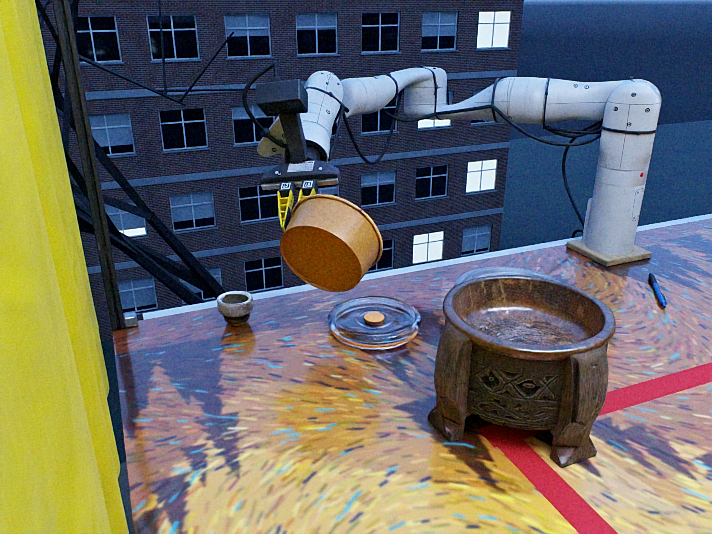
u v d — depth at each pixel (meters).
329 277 0.903
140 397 0.805
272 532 0.599
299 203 0.889
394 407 0.783
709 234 1.356
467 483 0.658
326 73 1.088
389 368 0.866
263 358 0.892
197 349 0.916
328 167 0.957
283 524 0.608
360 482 0.661
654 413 0.769
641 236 1.347
